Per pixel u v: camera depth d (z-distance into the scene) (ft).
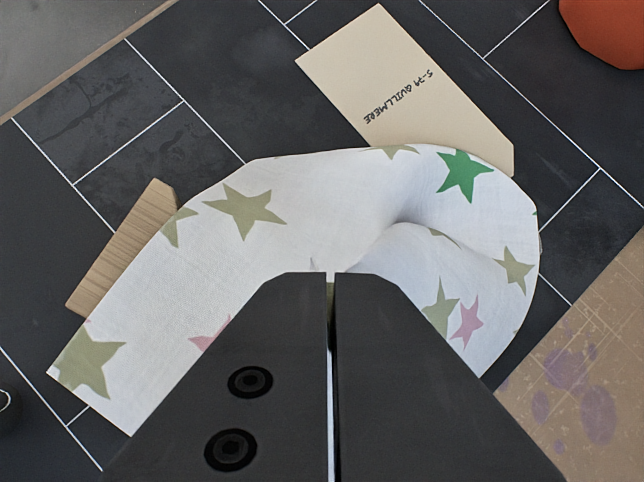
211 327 0.593
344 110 0.895
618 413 0.816
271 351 0.338
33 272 0.790
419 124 0.901
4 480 0.719
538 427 0.800
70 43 4.289
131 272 0.595
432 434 0.282
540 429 0.800
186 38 0.909
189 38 0.909
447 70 0.937
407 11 0.960
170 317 0.591
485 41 0.958
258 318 0.368
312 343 0.345
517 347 0.824
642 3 0.824
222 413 0.292
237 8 0.932
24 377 0.753
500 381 0.809
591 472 0.791
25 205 0.814
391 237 0.556
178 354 0.584
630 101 0.953
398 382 0.316
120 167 0.842
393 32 0.942
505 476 0.261
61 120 0.853
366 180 0.720
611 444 0.803
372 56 0.926
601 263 0.871
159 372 0.580
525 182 0.896
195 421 0.287
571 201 0.894
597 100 0.948
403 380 0.318
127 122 0.862
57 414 0.745
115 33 4.345
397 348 0.343
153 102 0.874
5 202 0.813
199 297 0.601
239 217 0.671
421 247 0.614
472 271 0.711
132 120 0.863
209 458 0.265
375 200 0.697
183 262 0.609
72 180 0.830
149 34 0.905
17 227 0.805
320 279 0.414
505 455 0.272
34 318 0.774
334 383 0.347
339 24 0.941
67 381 0.581
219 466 0.261
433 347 0.346
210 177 0.850
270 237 0.661
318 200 0.709
